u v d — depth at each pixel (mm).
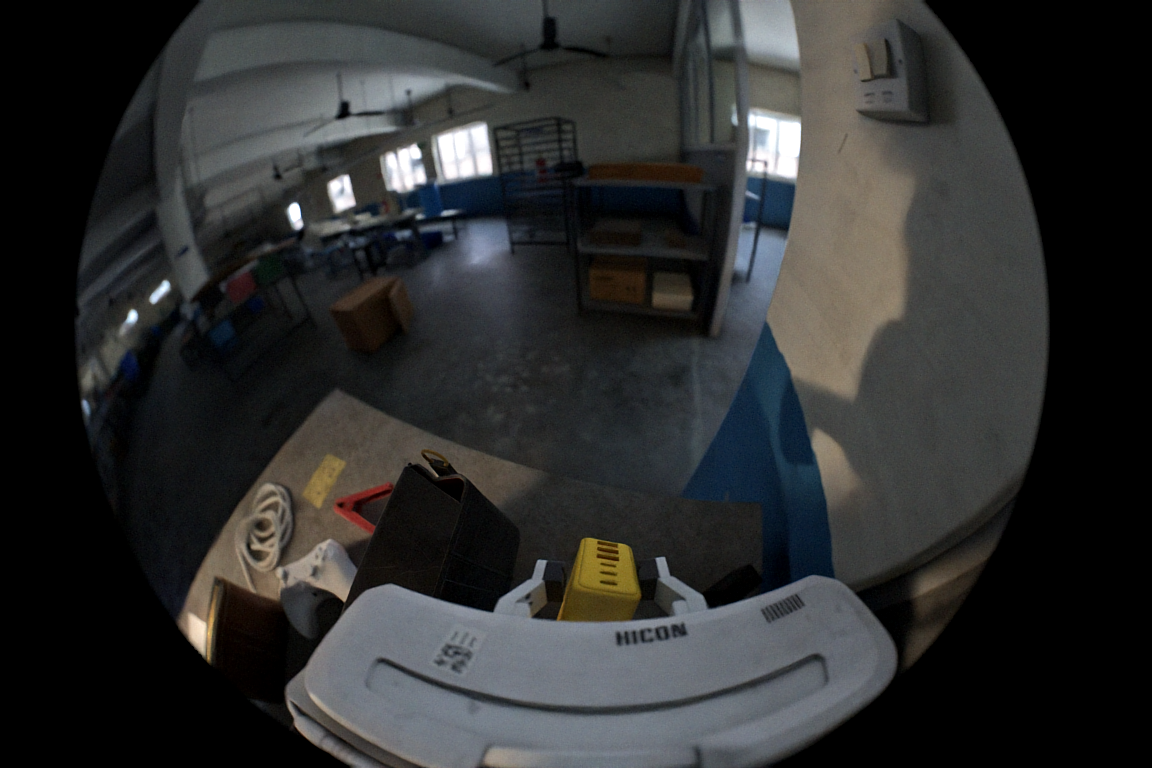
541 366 1722
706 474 688
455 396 1558
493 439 1301
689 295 1817
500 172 2942
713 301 1770
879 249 155
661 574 94
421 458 381
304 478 323
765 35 1640
